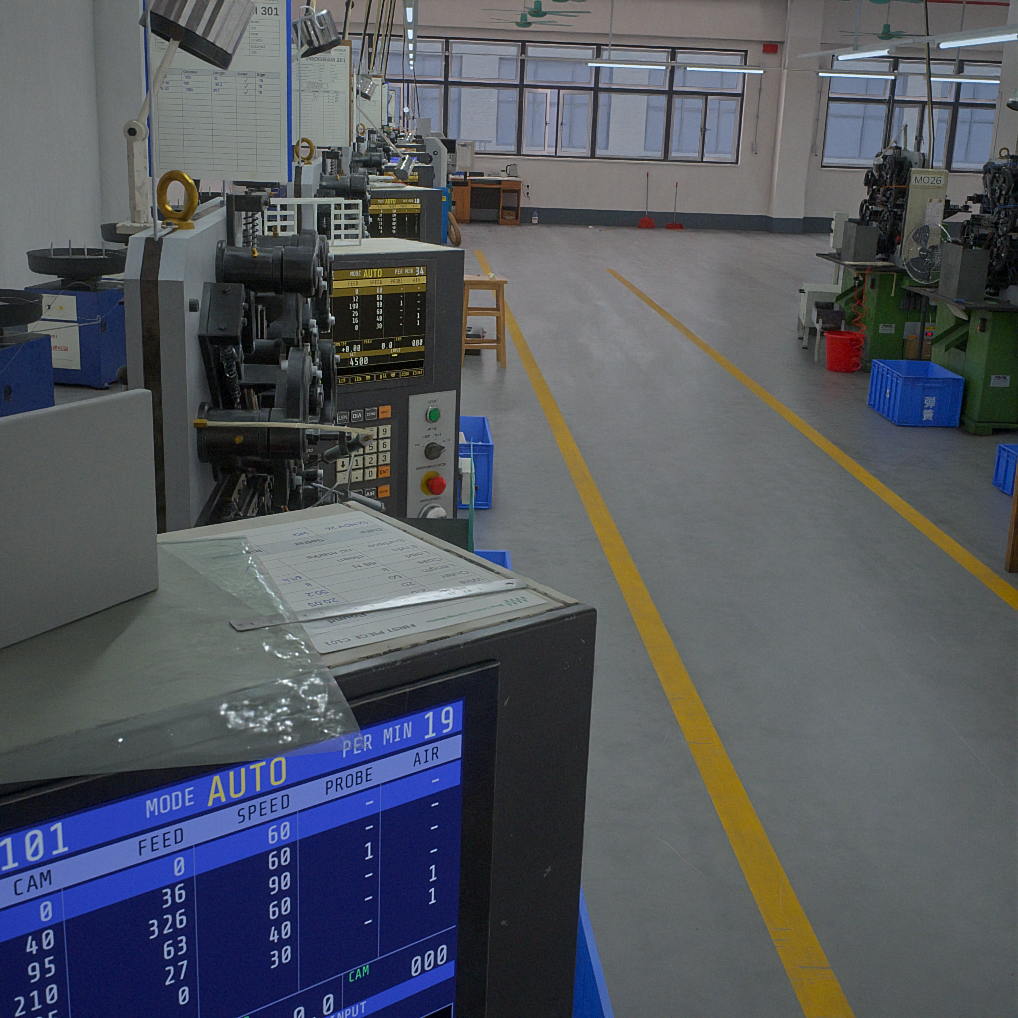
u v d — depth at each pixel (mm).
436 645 703
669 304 13590
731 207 23199
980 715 4302
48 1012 595
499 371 9711
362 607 748
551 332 11546
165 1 1755
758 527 6210
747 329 12149
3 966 576
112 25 12423
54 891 582
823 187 23208
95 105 12532
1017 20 13309
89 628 706
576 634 759
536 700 752
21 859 569
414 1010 743
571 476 6960
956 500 6796
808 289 11152
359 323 2603
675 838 3493
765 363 10463
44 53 10771
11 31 9879
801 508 6545
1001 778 3888
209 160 2113
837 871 3368
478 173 22688
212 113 2094
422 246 2754
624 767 3864
